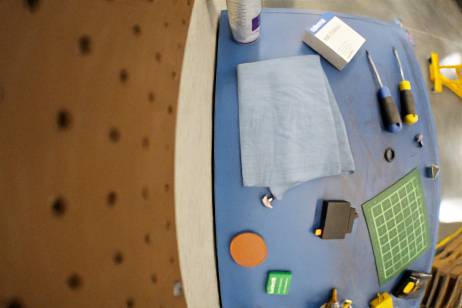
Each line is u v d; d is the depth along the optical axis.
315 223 0.289
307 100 0.339
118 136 0.064
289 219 0.292
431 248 0.243
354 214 0.268
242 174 0.316
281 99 0.337
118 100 0.064
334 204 0.275
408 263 0.240
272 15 0.412
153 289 0.060
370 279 0.242
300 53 0.381
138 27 0.076
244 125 0.333
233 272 0.263
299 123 0.328
